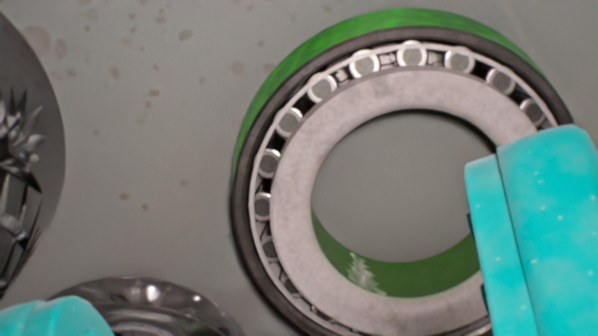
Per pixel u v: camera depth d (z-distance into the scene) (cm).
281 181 24.5
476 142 26.6
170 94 25.9
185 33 25.4
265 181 25.7
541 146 10.3
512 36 25.7
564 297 9.0
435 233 27.3
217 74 25.8
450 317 25.8
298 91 24.9
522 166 10.1
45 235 27.0
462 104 24.0
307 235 25.0
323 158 24.5
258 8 25.3
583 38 25.8
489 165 10.5
